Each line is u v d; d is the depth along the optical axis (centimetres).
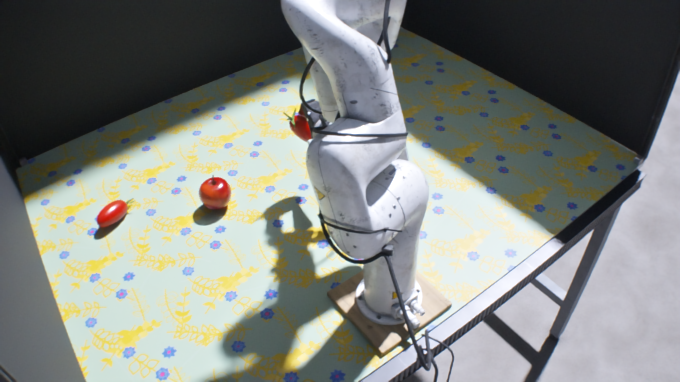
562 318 173.2
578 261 208.9
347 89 66.7
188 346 93.2
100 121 147.1
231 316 97.8
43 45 125.0
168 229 115.8
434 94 151.2
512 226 111.1
